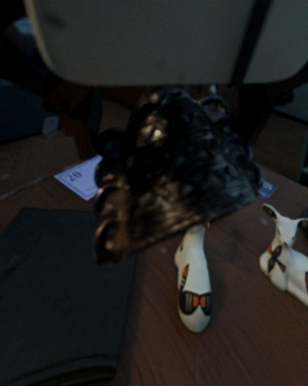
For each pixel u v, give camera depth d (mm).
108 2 70
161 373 227
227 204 106
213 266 294
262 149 2848
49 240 270
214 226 349
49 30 75
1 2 84
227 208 104
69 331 222
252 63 96
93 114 127
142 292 258
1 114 414
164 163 113
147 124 128
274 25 84
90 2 70
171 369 230
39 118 468
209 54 88
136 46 81
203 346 242
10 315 228
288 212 413
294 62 101
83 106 116
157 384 224
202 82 101
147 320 244
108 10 71
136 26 76
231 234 342
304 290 293
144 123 130
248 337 255
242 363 243
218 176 114
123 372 225
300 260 302
